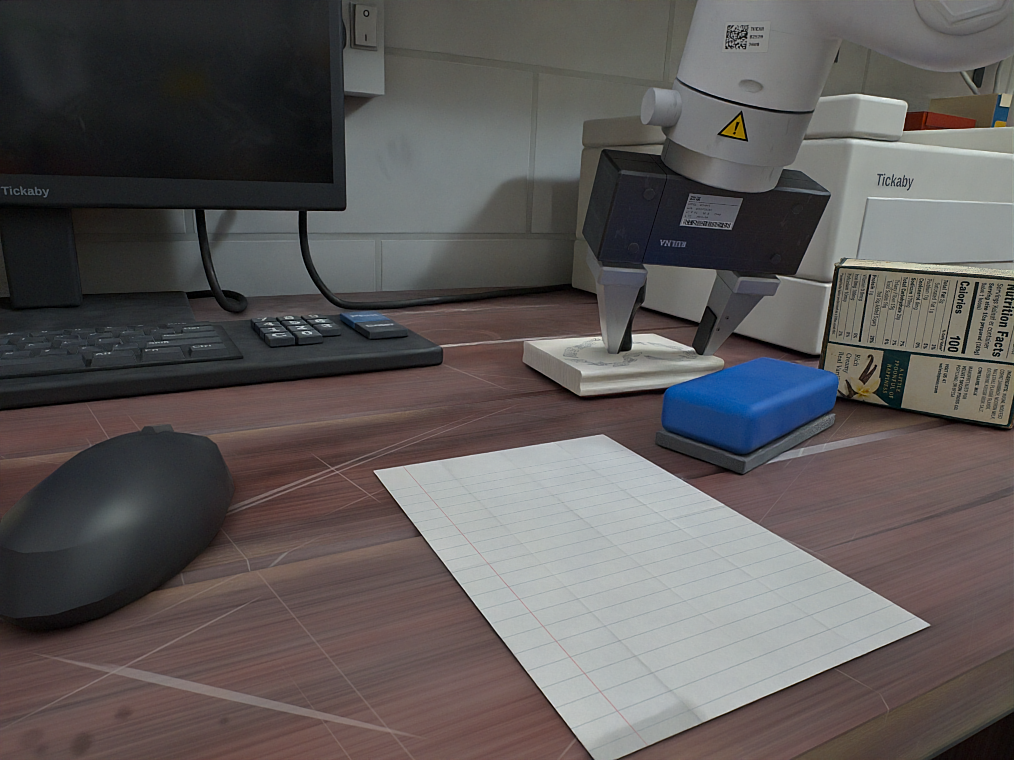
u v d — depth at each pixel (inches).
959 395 15.90
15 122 19.88
